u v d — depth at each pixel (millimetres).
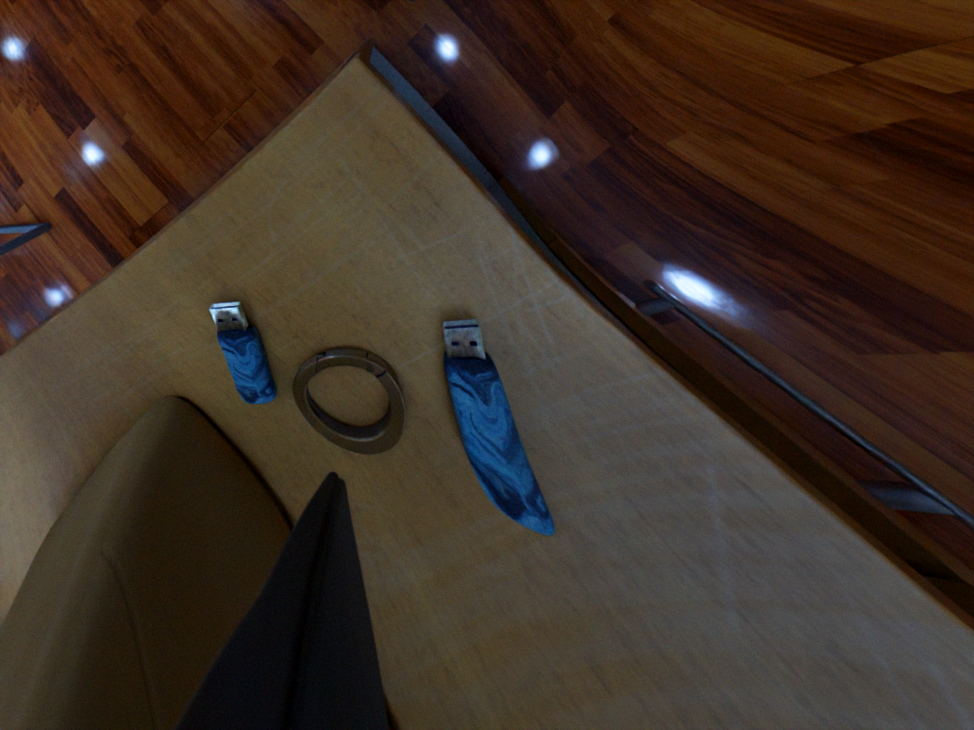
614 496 118
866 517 305
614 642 121
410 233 137
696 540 115
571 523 122
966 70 710
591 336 117
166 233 168
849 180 731
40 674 109
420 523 134
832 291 743
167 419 150
